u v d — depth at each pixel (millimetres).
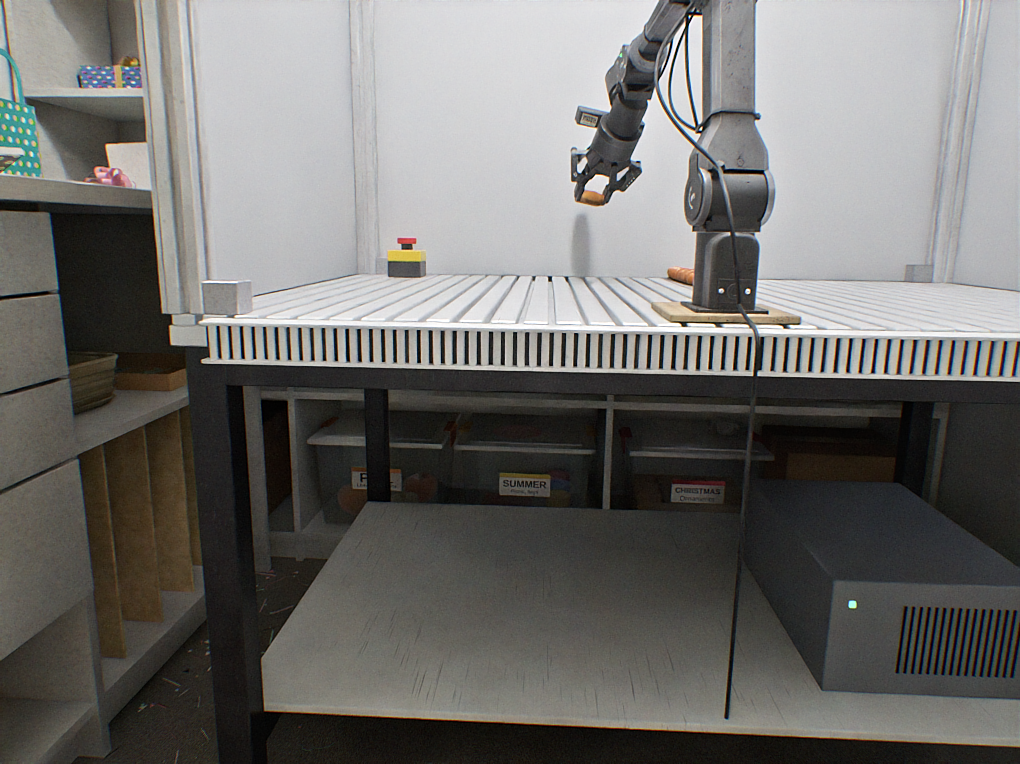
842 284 1370
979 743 860
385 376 763
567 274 1520
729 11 748
